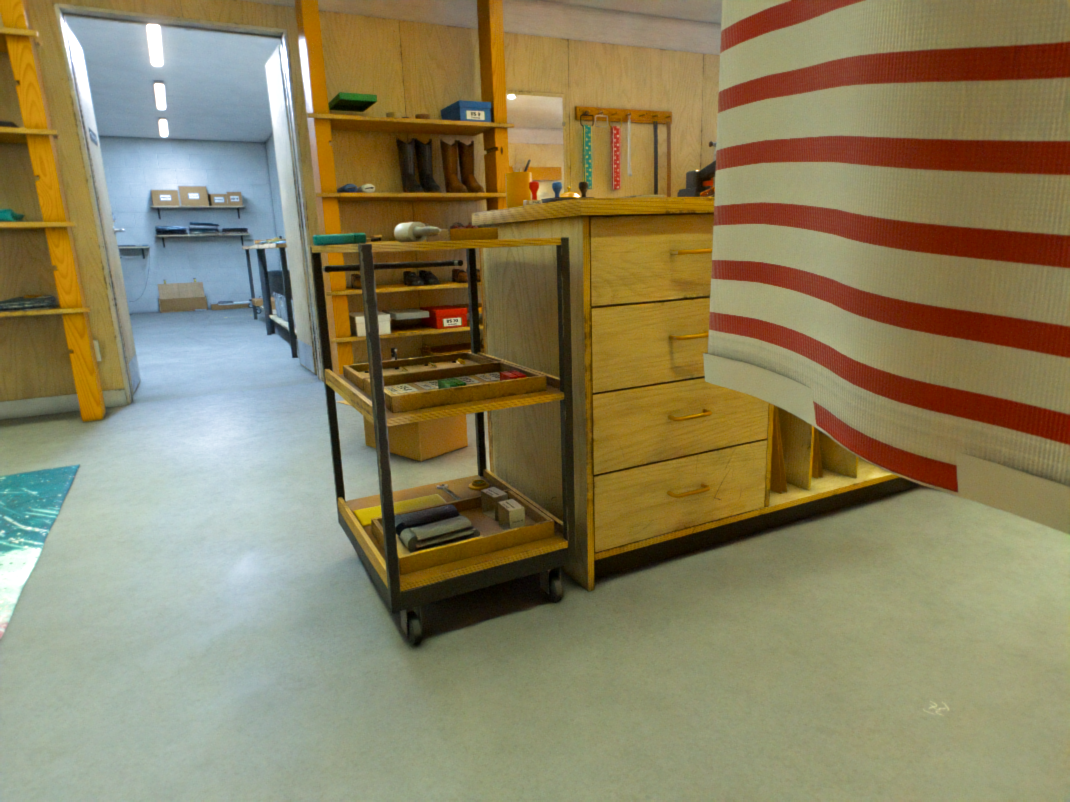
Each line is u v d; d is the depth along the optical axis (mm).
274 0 3950
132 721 1286
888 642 1441
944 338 227
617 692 1309
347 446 2981
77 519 2274
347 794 1093
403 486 2461
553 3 4703
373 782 1115
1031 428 216
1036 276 209
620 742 1181
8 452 3087
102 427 3469
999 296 216
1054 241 204
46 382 3784
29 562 1957
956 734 1181
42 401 3783
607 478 1642
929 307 228
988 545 1861
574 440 1643
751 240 313
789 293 294
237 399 4007
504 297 1896
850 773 1102
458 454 2811
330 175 3906
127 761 1187
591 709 1264
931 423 234
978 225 216
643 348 1620
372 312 1292
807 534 1959
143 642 1542
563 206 1518
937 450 235
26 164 3577
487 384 1473
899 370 238
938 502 2157
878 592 1638
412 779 1117
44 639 1573
